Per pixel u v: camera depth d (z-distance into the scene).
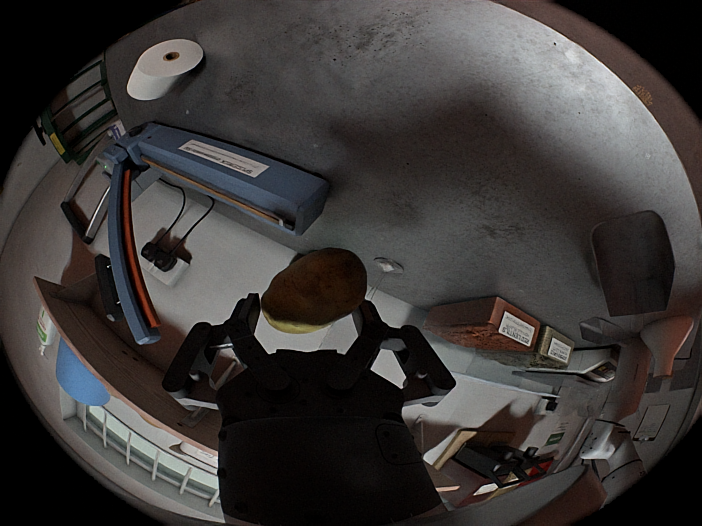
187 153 0.203
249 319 0.130
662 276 0.111
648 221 0.095
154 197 0.503
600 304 0.233
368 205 0.277
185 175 0.227
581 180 0.118
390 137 0.168
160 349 0.392
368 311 0.155
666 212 0.073
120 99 0.129
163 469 0.255
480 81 0.087
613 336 0.235
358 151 0.197
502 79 0.078
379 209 0.276
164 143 0.197
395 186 0.227
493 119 0.113
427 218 0.256
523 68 0.061
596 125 0.069
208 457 0.213
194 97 0.154
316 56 0.097
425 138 0.156
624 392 0.182
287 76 0.122
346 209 0.304
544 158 0.122
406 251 0.348
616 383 0.220
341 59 0.098
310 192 0.230
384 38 0.072
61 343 0.146
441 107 0.122
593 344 0.359
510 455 0.339
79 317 0.243
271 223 0.280
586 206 0.135
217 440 0.233
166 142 0.198
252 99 0.156
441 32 0.055
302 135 0.196
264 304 0.151
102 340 0.267
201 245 0.515
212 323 0.464
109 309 0.144
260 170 0.223
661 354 0.133
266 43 0.081
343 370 0.091
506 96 0.090
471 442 0.489
